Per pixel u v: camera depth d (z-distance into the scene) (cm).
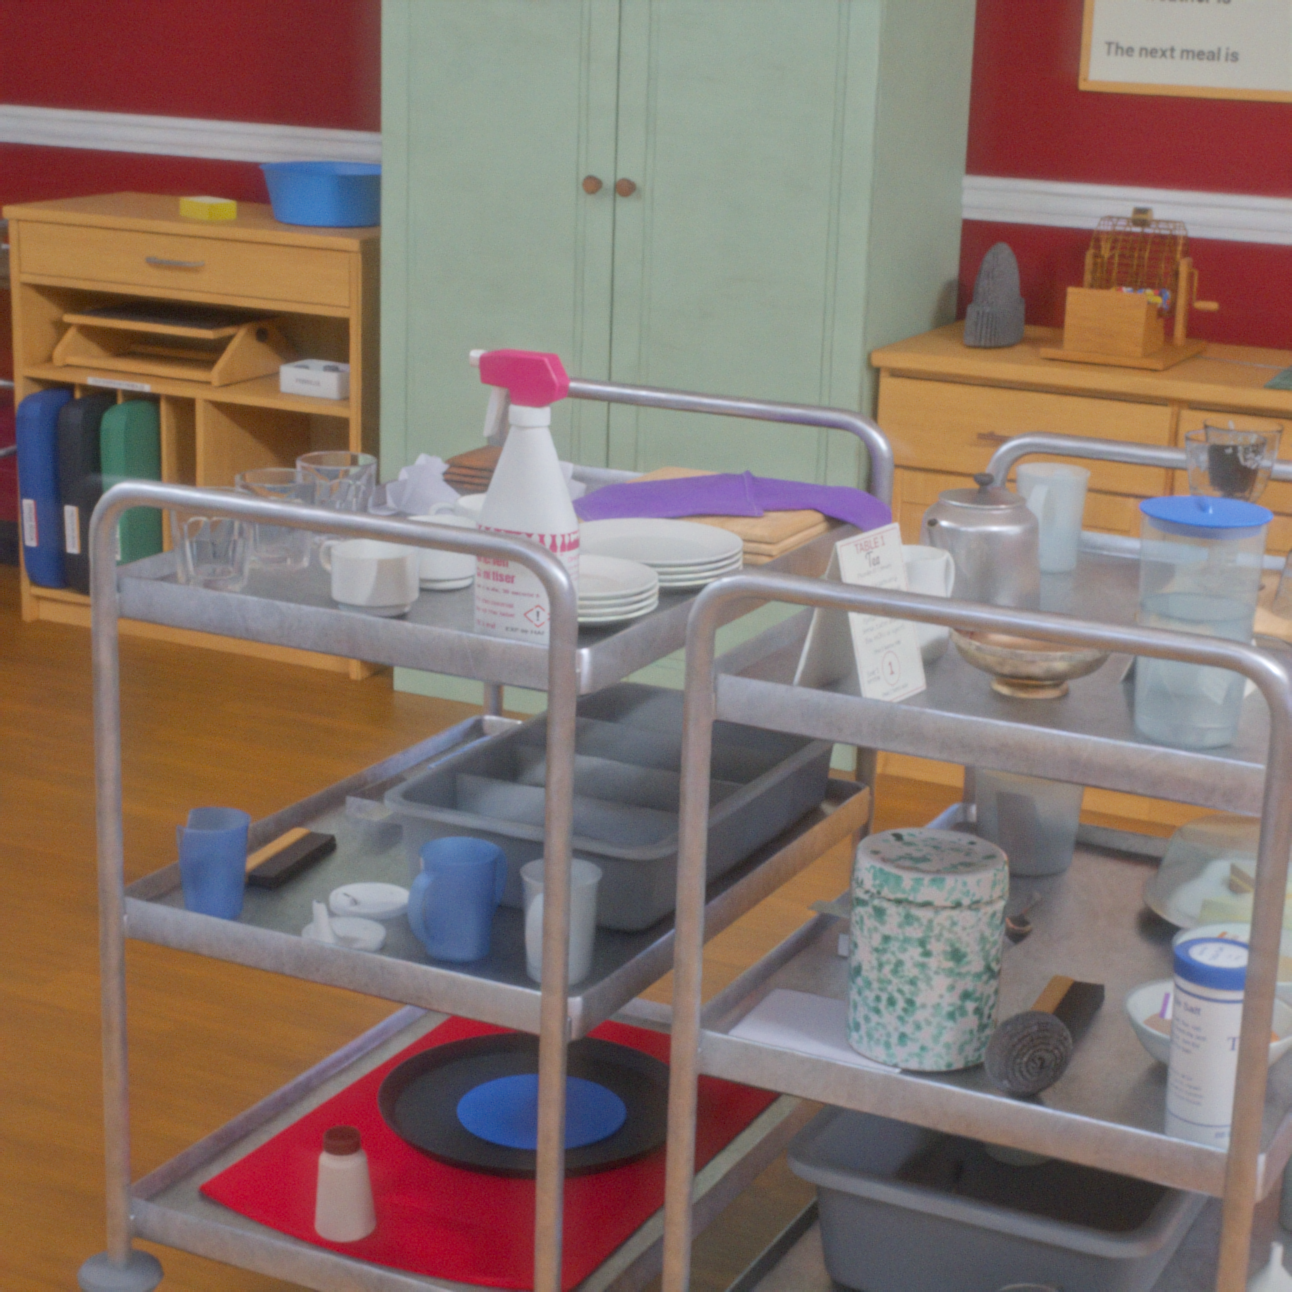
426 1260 259.2
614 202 471.2
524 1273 257.1
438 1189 273.5
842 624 224.8
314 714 505.7
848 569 217.8
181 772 468.6
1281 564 271.1
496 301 486.2
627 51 462.5
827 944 256.6
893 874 224.4
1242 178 467.9
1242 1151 206.8
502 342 487.6
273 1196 271.0
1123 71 471.3
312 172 540.7
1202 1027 211.4
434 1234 264.2
